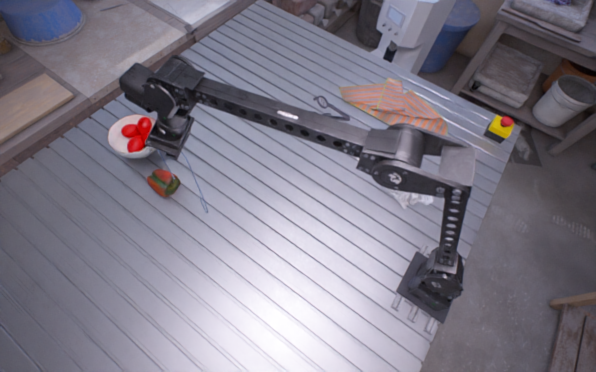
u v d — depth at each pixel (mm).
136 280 816
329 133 455
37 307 770
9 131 1123
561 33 1731
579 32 1769
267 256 870
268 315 794
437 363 1543
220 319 793
